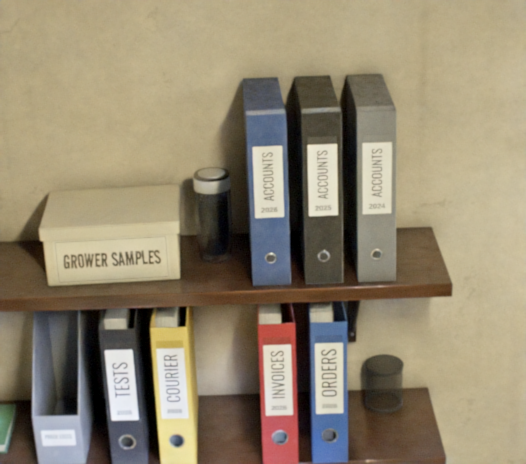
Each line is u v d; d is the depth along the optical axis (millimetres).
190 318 2388
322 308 2302
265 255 2192
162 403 2285
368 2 2277
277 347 2239
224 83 2337
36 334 2386
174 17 2288
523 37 2302
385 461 2339
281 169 2130
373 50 2313
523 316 2531
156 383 2269
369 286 2196
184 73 2330
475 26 2294
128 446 2417
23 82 2335
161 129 2373
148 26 2294
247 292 2199
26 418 2531
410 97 2349
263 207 2156
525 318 2533
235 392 2599
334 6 2280
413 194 2426
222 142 2383
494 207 2437
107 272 2242
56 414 2535
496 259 2481
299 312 2526
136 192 2355
